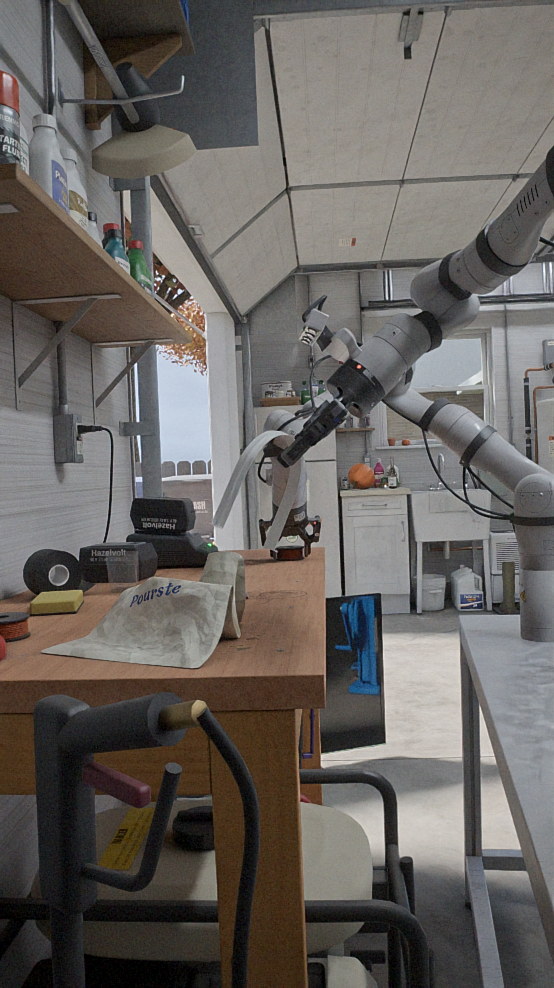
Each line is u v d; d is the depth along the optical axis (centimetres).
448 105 270.4
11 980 122.2
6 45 135.6
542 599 143.5
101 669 78.4
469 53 234.9
